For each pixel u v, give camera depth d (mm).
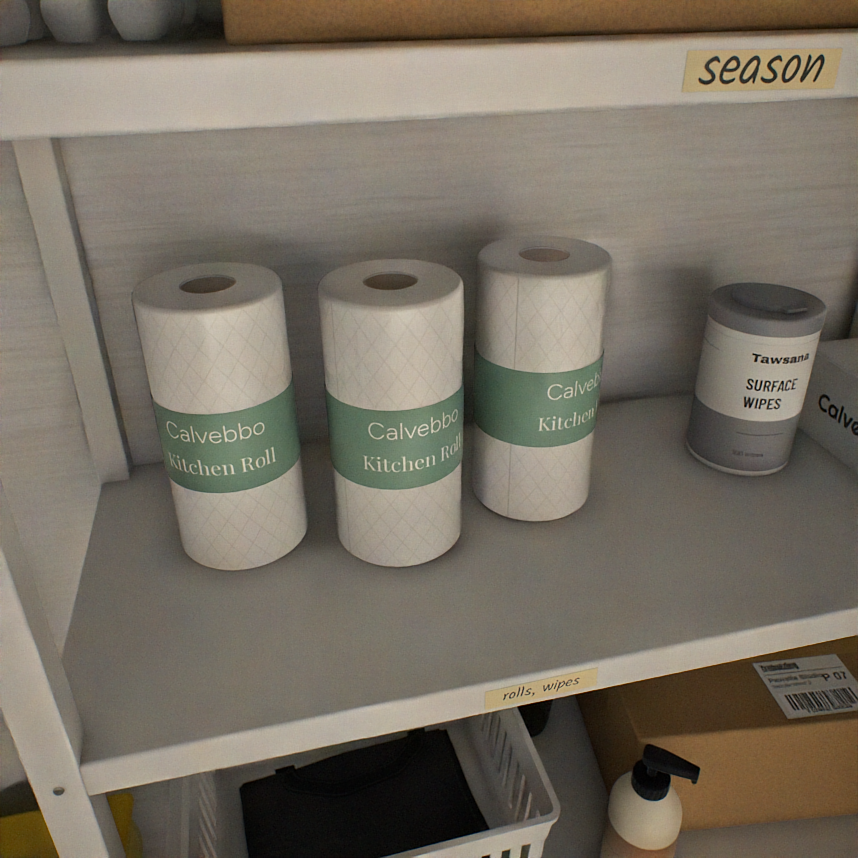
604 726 893
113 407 729
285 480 630
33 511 808
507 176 760
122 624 591
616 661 556
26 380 743
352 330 547
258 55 322
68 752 472
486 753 914
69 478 801
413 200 749
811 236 874
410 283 596
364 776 890
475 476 722
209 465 591
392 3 363
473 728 960
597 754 929
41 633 444
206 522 620
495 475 688
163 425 592
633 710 806
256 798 872
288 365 609
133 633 583
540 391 630
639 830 721
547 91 356
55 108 314
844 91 391
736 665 857
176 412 574
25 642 428
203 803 792
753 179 824
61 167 637
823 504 713
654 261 842
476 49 341
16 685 440
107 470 757
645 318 873
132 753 491
